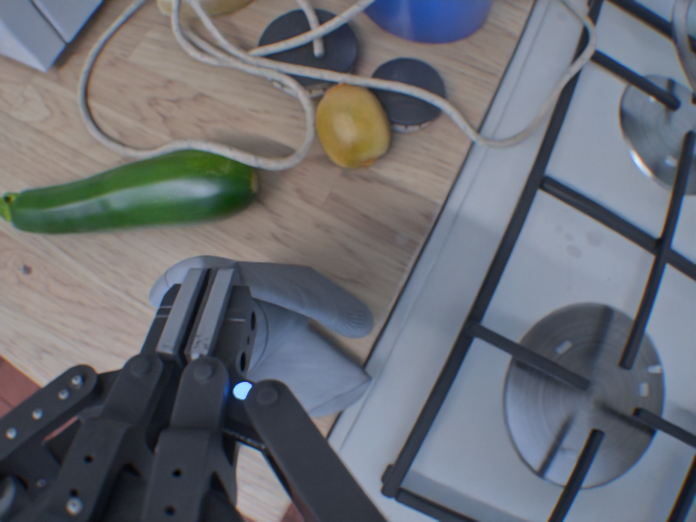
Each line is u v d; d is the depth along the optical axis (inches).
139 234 13.36
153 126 13.98
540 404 13.11
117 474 4.07
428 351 13.60
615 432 12.91
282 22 13.66
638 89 15.07
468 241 14.18
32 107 14.20
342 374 12.22
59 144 13.92
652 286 12.43
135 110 14.09
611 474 12.71
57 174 13.73
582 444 12.87
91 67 14.43
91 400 4.83
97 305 12.98
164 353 5.23
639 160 14.59
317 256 13.22
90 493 3.73
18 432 4.35
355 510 3.84
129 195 11.71
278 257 13.22
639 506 12.61
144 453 4.60
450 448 13.08
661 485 12.71
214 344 5.43
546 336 13.50
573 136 14.83
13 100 14.27
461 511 12.74
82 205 11.91
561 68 15.32
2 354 12.72
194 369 4.91
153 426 5.31
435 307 13.82
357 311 10.82
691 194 14.43
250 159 11.64
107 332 12.85
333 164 13.71
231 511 3.96
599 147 14.77
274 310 8.18
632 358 12.05
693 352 13.48
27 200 12.09
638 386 13.15
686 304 13.78
